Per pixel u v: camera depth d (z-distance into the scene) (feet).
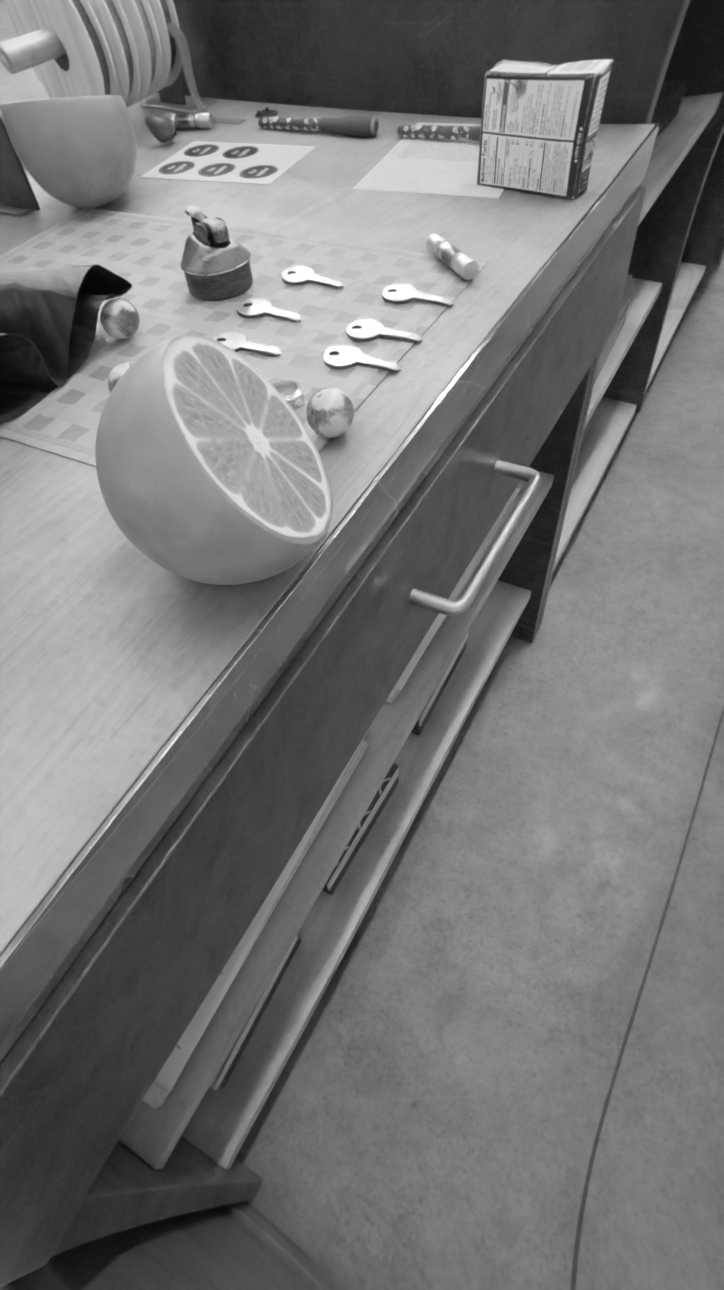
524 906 3.080
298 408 1.274
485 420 1.472
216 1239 1.944
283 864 1.322
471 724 3.664
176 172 2.127
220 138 2.310
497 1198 2.460
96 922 0.847
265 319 1.487
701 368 5.483
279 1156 2.581
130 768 0.842
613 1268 2.364
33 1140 0.853
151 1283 1.448
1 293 1.310
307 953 2.626
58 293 1.315
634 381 4.552
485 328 1.399
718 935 2.933
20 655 0.967
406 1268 2.381
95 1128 0.995
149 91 2.407
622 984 2.851
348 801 2.175
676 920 2.987
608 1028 2.756
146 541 0.855
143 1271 1.465
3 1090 0.761
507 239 1.647
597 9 1.972
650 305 3.885
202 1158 2.156
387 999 2.893
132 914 0.879
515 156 1.765
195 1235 1.851
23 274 1.316
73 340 1.422
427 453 1.292
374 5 2.192
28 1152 0.854
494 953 2.970
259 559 0.864
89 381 1.393
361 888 2.760
